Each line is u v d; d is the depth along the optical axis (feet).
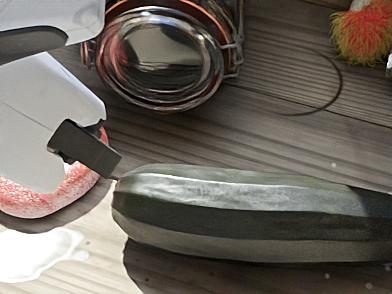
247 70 2.383
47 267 1.951
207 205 1.841
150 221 1.866
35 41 0.919
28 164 1.208
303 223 1.832
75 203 2.073
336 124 2.248
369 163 2.159
